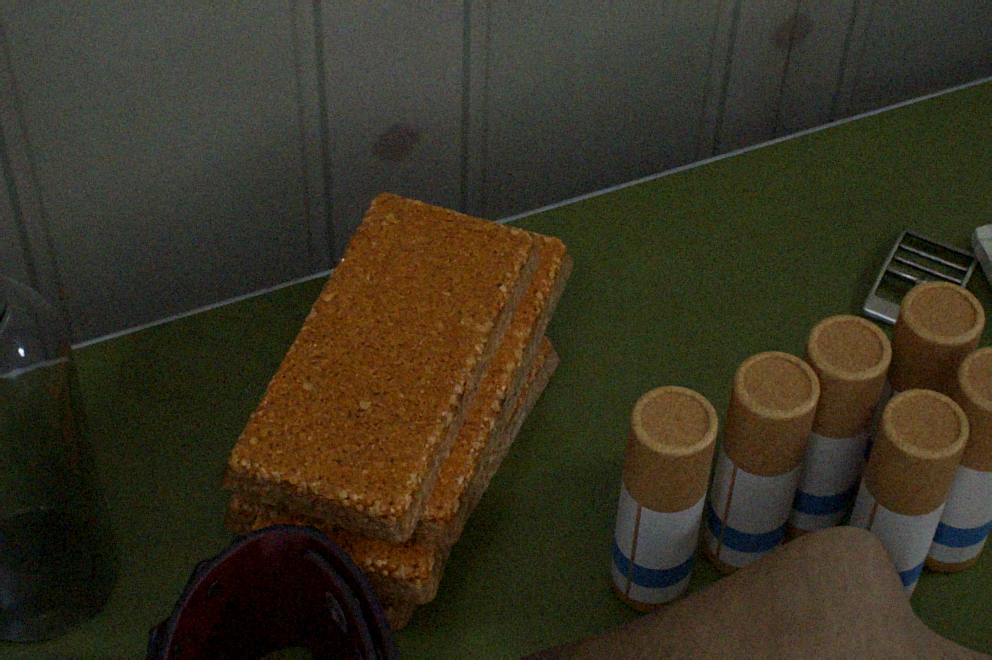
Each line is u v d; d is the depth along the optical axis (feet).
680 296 1.822
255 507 1.583
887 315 1.799
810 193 1.911
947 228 1.885
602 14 1.815
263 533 1.446
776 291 1.829
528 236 1.659
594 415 1.730
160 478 1.676
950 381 1.538
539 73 1.840
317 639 1.517
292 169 1.802
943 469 1.444
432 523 1.514
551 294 1.672
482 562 1.629
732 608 1.409
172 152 1.726
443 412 1.531
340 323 1.586
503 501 1.669
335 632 1.476
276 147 1.773
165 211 1.777
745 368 1.477
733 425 1.489
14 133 1.637
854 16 1.963
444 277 1.621
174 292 1.863
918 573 1.570
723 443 1.524
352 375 1.553
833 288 1.833
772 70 1.974
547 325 1.670
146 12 1.597
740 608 1.404
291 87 1.725
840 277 1.842
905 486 1.461
